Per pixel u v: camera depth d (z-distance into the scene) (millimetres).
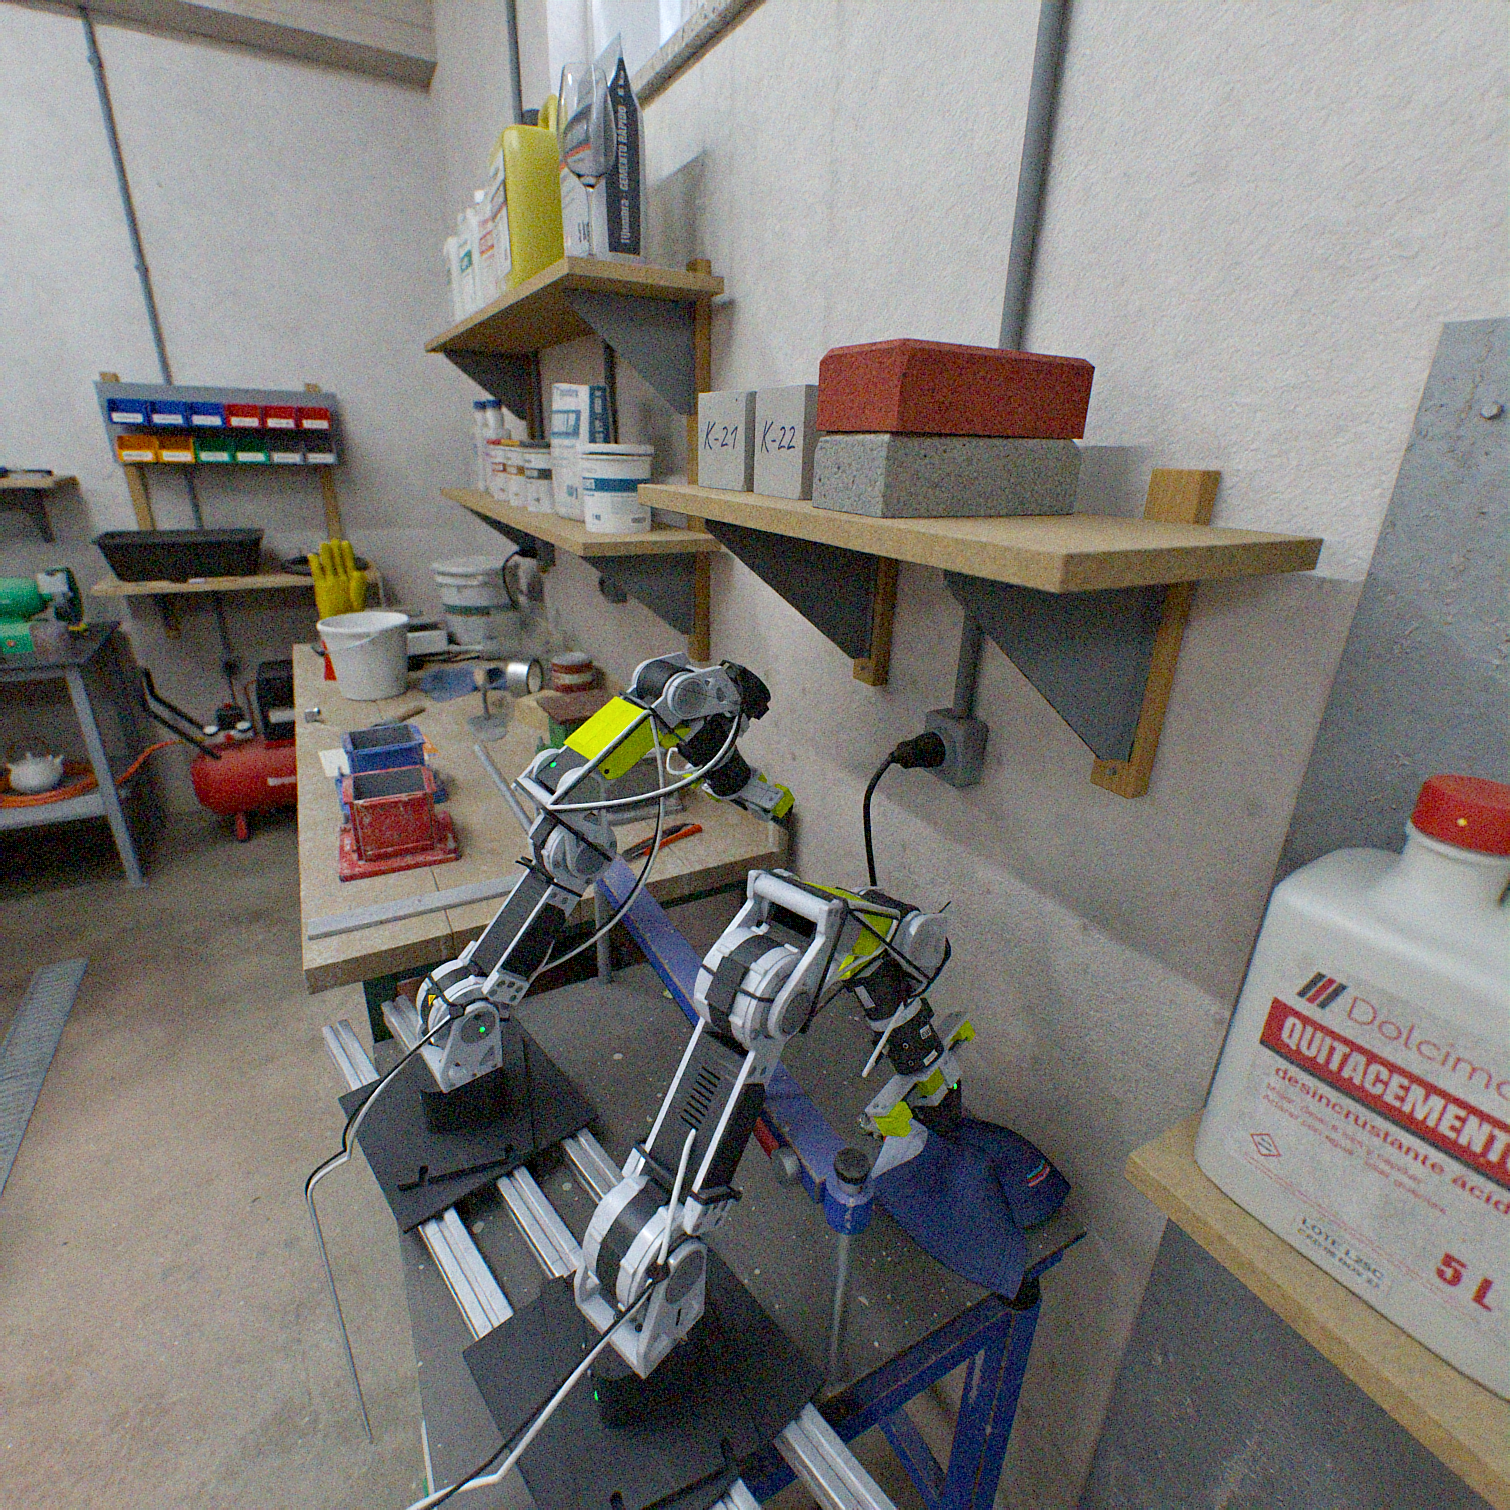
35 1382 1275
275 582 2684
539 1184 802
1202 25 572
